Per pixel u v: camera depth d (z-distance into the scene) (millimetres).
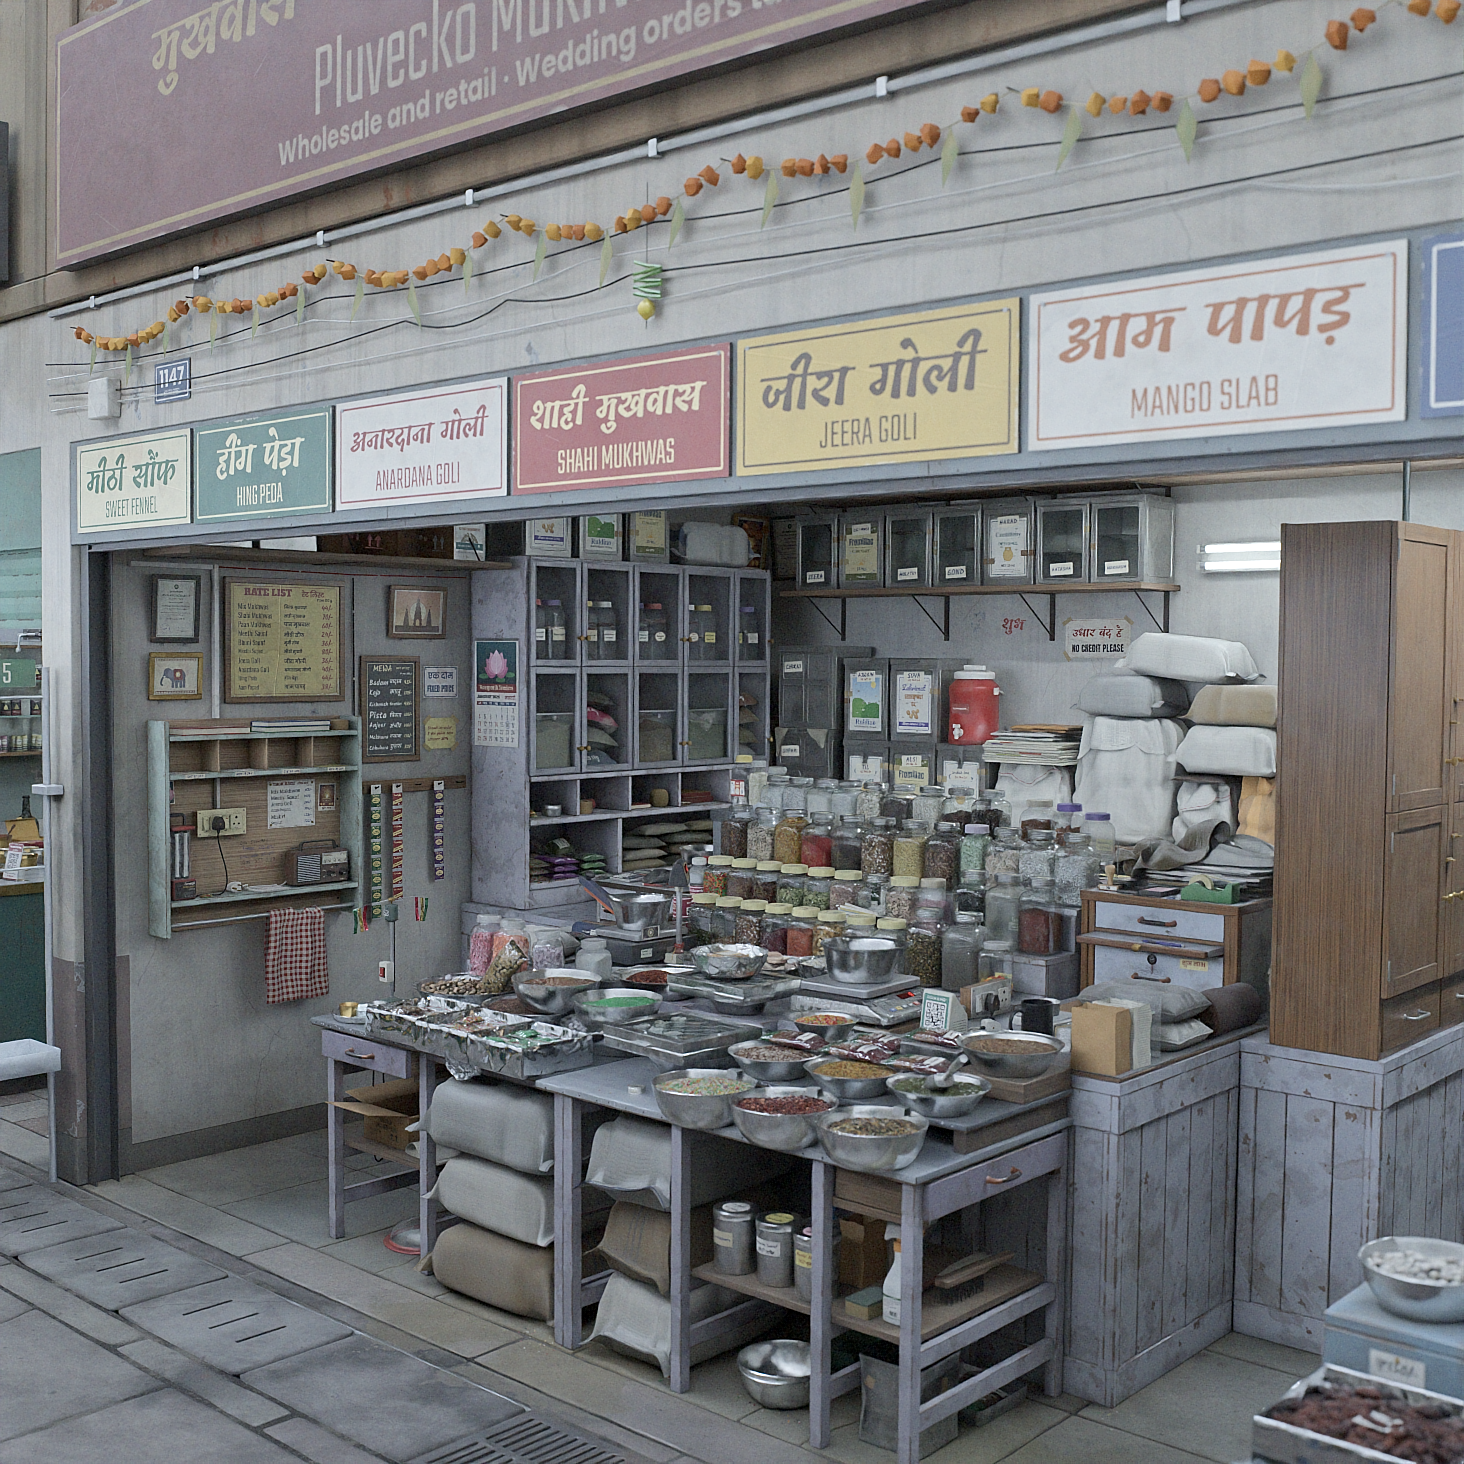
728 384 3614
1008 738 6926
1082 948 4974
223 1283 4796
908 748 7287
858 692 7461
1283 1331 4399
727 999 4640
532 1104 4494
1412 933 4332
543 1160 4426
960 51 3181
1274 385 2811
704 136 3622
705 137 3622
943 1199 3682
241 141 4658
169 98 4904
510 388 4095
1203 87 2832
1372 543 4196
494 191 4076
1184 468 2982
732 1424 3944
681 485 3730
